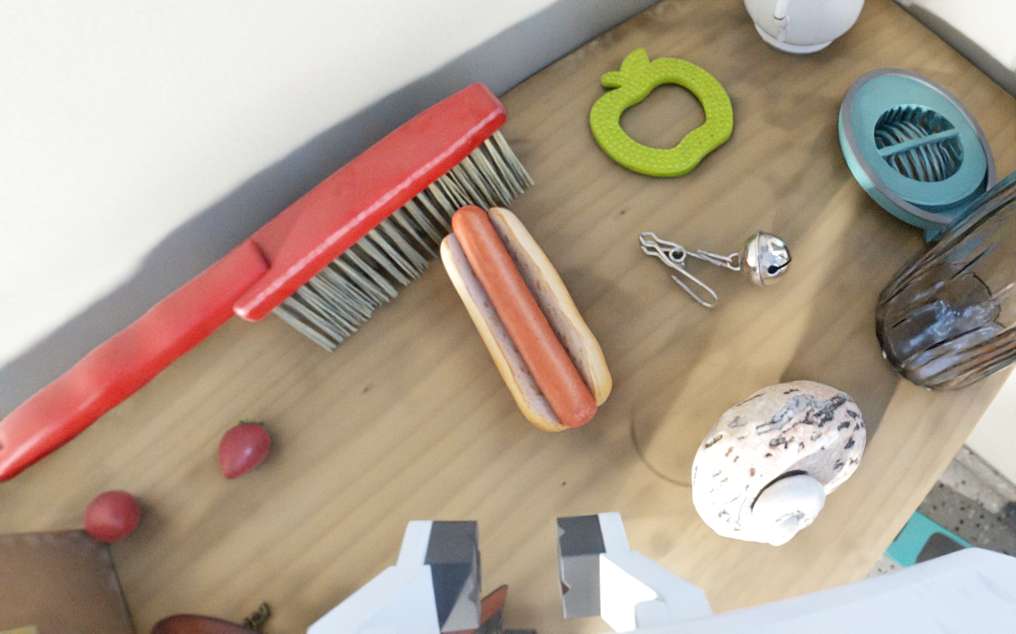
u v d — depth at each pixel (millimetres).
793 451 228
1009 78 441
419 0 225
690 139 332
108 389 130
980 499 1058
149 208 156
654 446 258
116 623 128
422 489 212
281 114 194
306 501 189
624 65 344
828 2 346
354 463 205
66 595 116
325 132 221
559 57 343
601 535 104
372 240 253
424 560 80
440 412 230
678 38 375
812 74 394
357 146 244
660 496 248
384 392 224
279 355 211
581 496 236
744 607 234
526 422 243
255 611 158
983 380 326
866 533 267
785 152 358
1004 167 406
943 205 344
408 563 78
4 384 125
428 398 231
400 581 73
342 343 226
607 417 257
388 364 231
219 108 165
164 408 177
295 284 189
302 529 183
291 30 176
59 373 145
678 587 93
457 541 89
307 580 174
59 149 116
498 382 247
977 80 440
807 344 306
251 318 175
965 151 368
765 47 393
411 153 226
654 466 253
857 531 267
